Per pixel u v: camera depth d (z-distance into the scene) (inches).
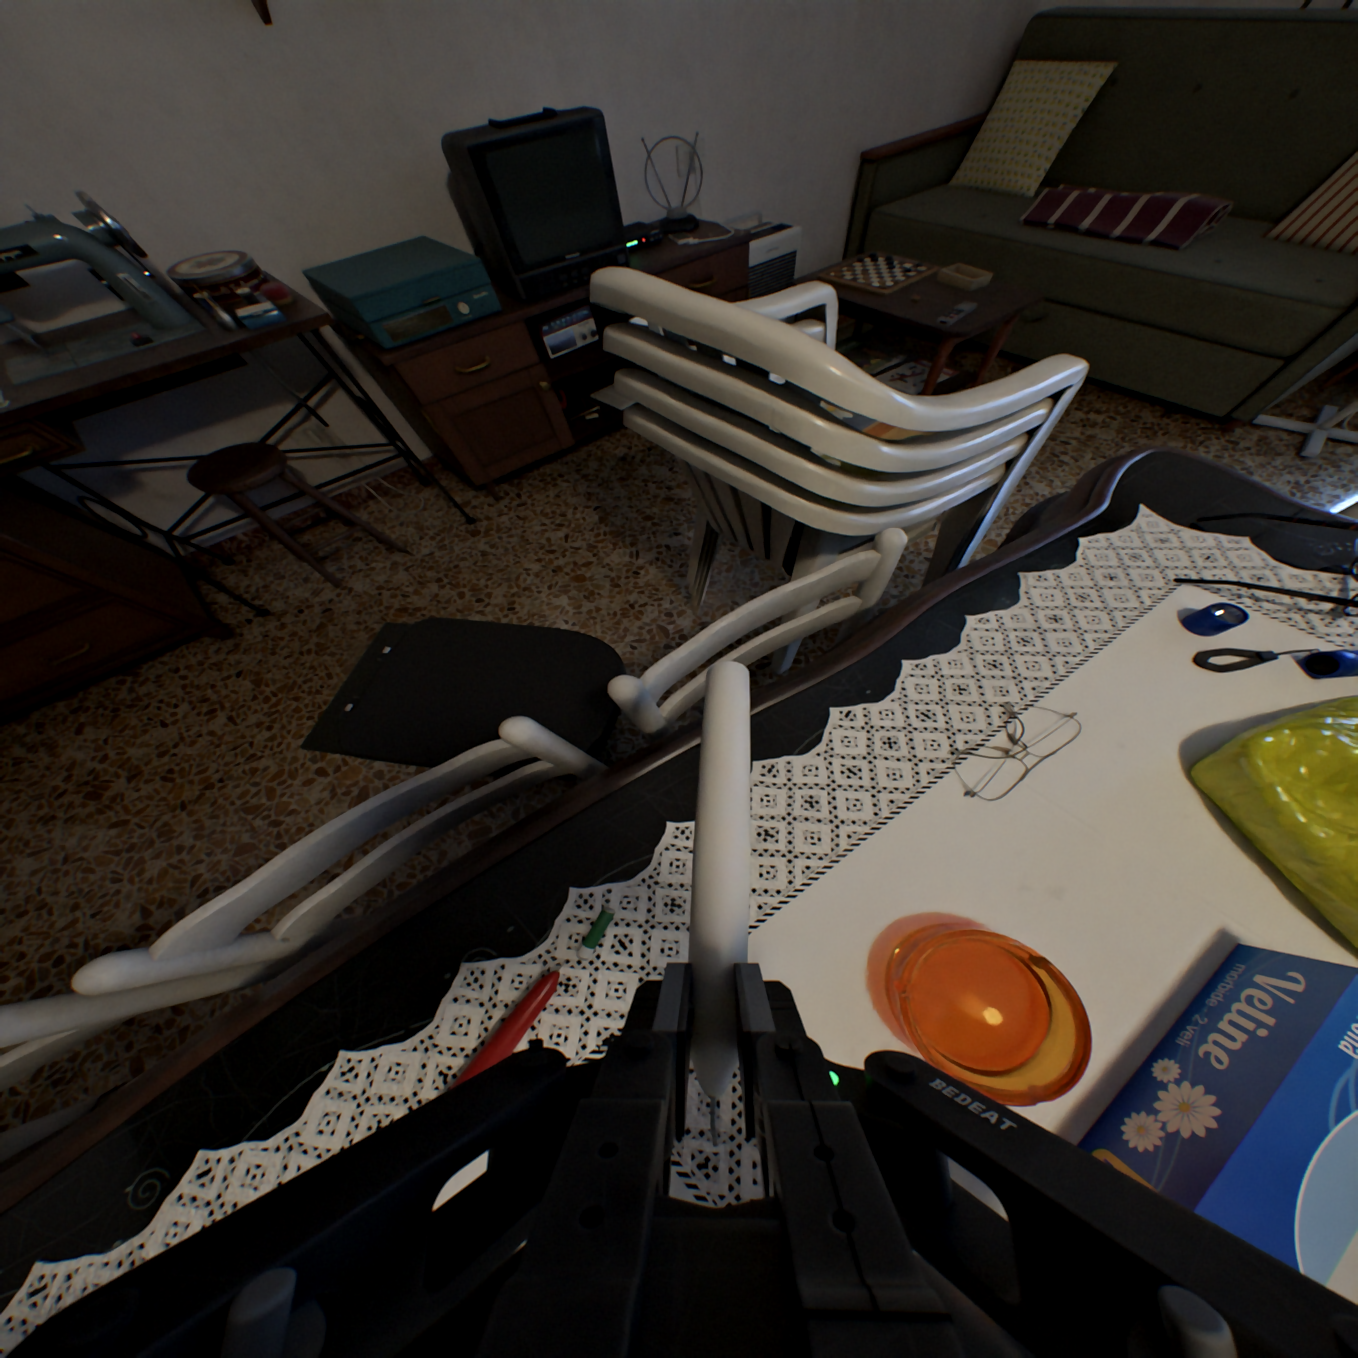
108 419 50.73
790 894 14.18
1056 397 28.30
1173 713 16.29
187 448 56.27
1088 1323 2.05
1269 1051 10.08
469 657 34.07
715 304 18.09
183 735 53.38
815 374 17.41
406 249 49.02
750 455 22.77
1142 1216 2.13
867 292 62.99
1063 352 73.71
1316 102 57.59
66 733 54.54
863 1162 2.25
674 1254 2.00
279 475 52.20
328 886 19.28
